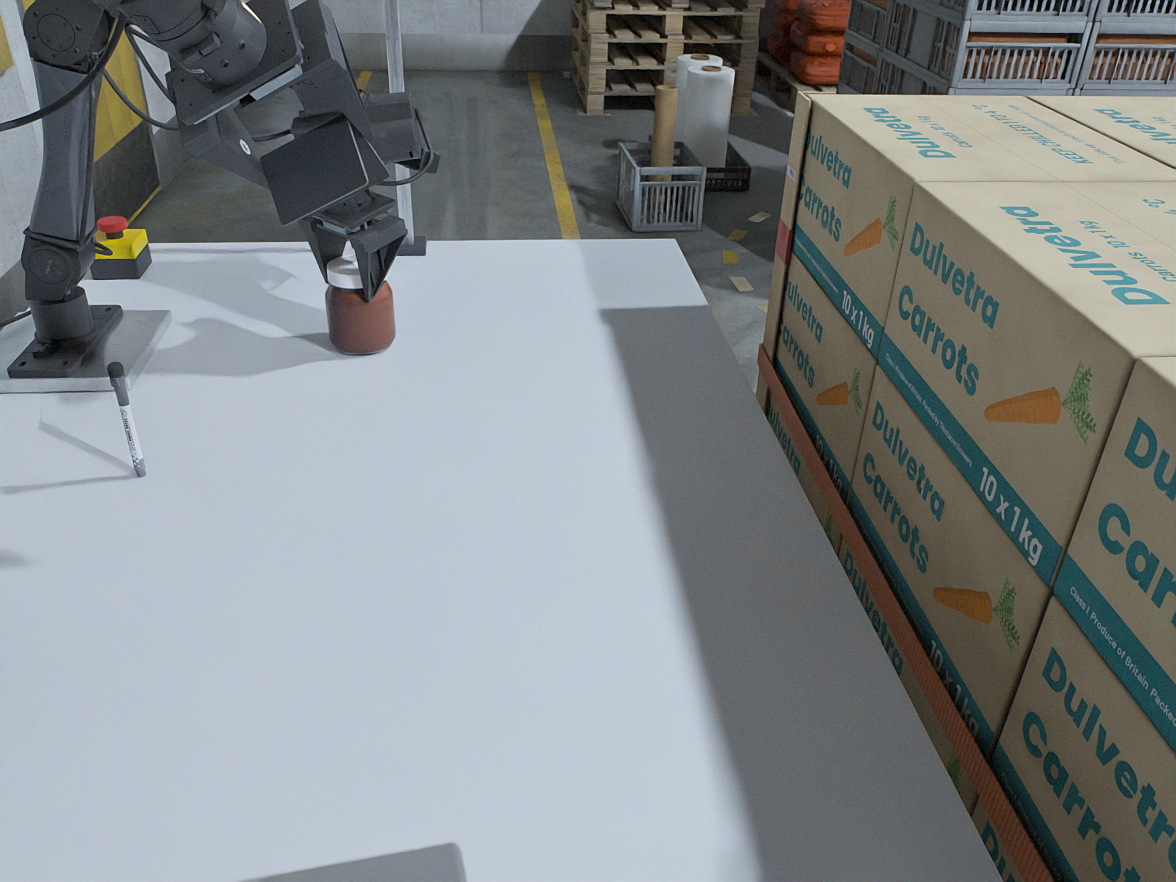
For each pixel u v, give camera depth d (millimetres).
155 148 4417
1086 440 690
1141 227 855
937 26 3062
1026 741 781
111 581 873
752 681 789
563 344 1303
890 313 1021
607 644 821
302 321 1343
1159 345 651
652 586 886
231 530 941
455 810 678
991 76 2990
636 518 974
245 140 778
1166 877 620
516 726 743
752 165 5085
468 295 1433
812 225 1263
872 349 1075
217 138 733
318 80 714
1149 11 3083
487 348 1287
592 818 675
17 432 1081
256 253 1553
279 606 851
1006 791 813
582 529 956
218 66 680
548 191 4627
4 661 787
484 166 4948
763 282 3739
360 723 742
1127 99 1298
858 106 1223
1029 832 779
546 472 1040
